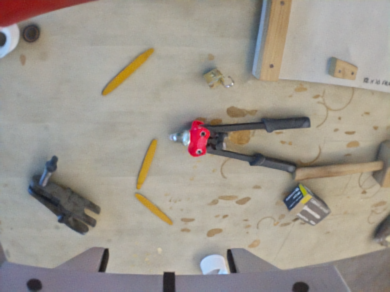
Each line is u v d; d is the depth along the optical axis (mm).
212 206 807
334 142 781
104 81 611
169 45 600
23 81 575
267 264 156
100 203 745
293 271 120
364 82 692
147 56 601
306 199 793
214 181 771
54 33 545
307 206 807
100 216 763
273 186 812
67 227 763
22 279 105
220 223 840
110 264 847
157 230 814
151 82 629
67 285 107
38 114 615
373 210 947
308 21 601
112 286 109
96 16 547
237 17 595
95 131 657
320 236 948
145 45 592
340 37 628
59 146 657
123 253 835
